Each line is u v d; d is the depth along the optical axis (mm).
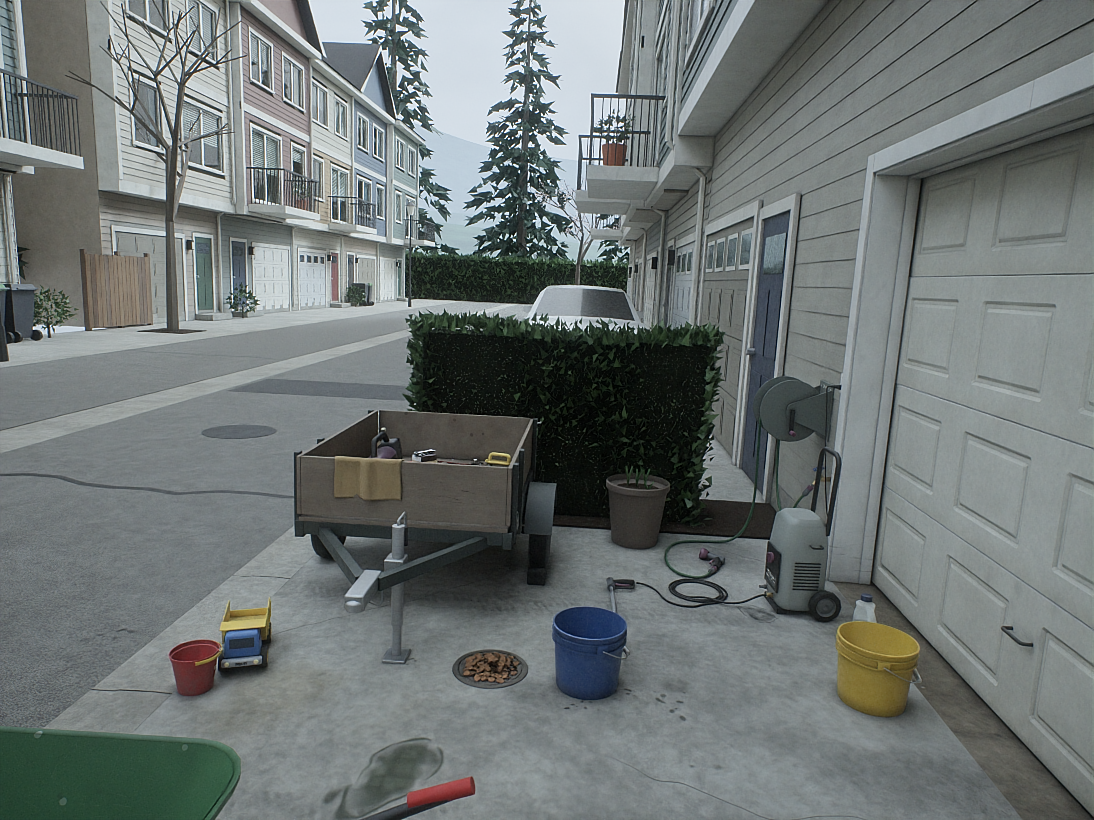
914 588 3525
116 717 2558
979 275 3095
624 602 3645
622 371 4724
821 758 2511
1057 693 2470
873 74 3835
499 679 2878
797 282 5014
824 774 2430
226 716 2593
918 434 3565
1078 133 2520
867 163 3840
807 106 5041
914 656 2748
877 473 3918
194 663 2661
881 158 3593
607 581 3809
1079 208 2489
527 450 4032
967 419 3120
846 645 2809
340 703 2695
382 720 2604
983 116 2667
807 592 3545
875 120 3771
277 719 2586
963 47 2897
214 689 2753
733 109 7626
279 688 2775
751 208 6442
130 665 2895
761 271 6031
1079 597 2383
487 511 3258
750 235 6501
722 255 7869
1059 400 2530
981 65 2753
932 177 3576
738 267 7011
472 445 4442
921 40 3282
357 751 2433
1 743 1542
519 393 4760
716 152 8844
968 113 2776
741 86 6752
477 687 2834
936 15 3156
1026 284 2758
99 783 1520
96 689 2729
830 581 4038
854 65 4148
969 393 3115
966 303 3183
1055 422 2545
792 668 3092
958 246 3297
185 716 2585
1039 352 2656
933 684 3026
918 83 3293
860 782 2401
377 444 4018
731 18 5592
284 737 2490
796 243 5115
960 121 2833
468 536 3279
